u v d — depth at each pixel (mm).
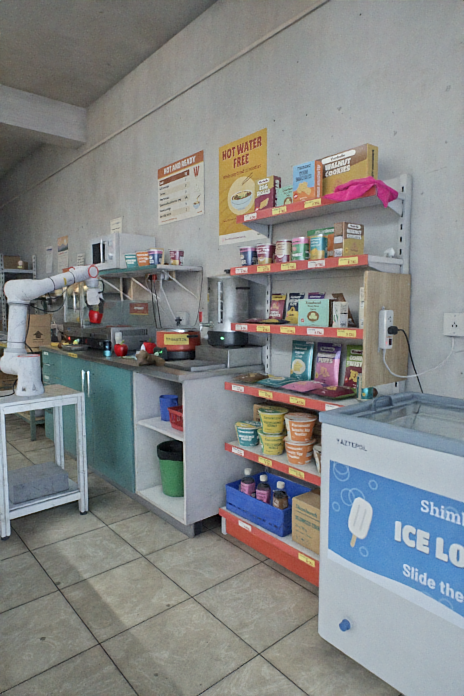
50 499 2487
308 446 2016
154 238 3384
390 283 1784
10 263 5572
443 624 1233
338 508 1479
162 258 3228
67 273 2671
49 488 2519
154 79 3291
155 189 3375
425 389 1882
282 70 2362
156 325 3303
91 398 3050
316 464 1952
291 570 2029
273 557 2113
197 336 2687
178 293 3230
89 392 2976
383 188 1724
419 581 1278
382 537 1360
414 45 1825
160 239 3366
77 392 2556
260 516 2166
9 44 3165
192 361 2544
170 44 3111
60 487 2560
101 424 2953
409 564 1298
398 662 1346
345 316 1855
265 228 2419
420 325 1881
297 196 2021
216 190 2834
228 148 2721
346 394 1892
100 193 4083
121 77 3626
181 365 2374
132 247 3274
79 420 2542
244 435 2284
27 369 2466
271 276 2456
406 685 1331
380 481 1353
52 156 4921
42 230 5313
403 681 1338
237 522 2260
